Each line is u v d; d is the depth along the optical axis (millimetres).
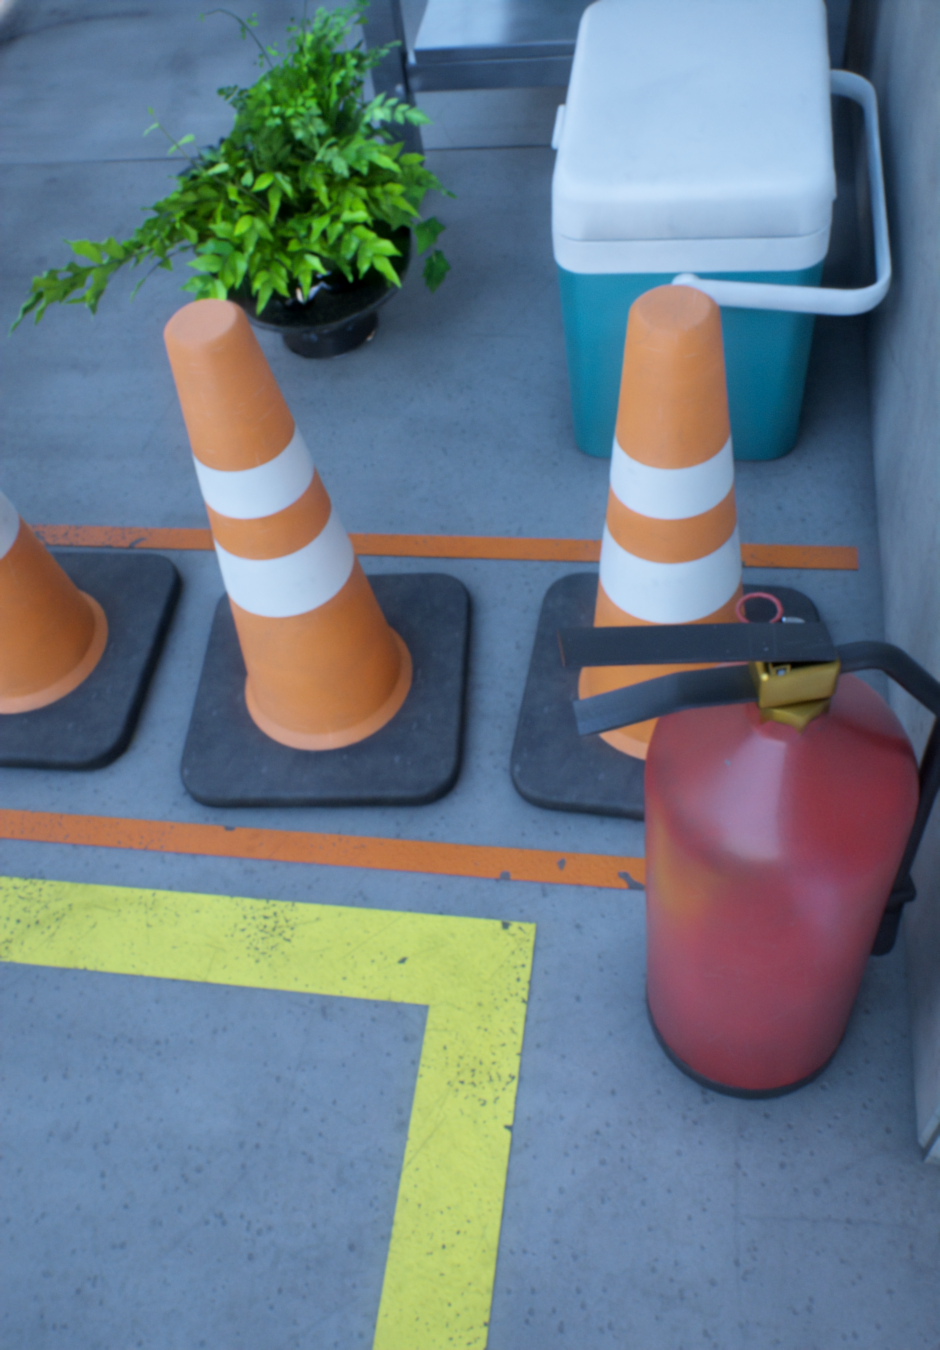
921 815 779
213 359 883
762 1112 958
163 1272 946
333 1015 1051
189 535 1413
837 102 1555
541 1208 938
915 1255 887
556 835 1125
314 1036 1042
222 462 950
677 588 980
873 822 676
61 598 1240
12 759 1233
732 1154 943
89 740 1230
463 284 1625
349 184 1389
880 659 643
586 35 1299
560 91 1875
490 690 1230
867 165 1503
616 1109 974
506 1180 953
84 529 1441
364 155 1315
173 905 1132
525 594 1298
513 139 1814
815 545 1286
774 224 1126
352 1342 901
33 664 1237
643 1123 965
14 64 2160
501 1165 959
